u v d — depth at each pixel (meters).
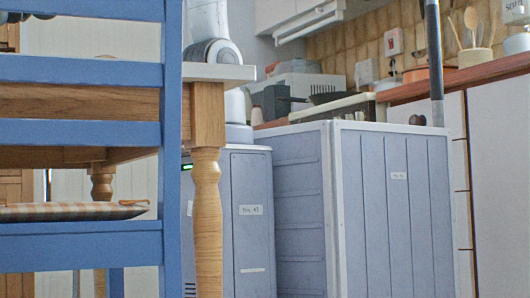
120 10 1.605
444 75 2.904
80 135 1.579
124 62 1.616
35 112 1.688
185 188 2.197
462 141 2.867
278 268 2.287
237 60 2.281
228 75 1.795
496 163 2.723
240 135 2.219
